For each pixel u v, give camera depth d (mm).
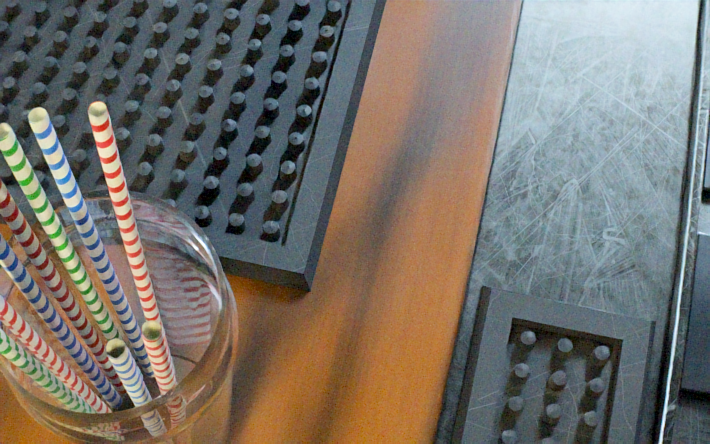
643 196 592
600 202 590
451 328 549
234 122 584
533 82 620
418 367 540
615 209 589
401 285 557
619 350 553
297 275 550
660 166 600
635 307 566
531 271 574
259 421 528
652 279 573
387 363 541
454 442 533
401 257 564
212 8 622
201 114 594
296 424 528
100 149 373
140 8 619
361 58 600
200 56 609
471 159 587
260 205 573
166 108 587
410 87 604
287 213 571
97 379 489
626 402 535
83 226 411
